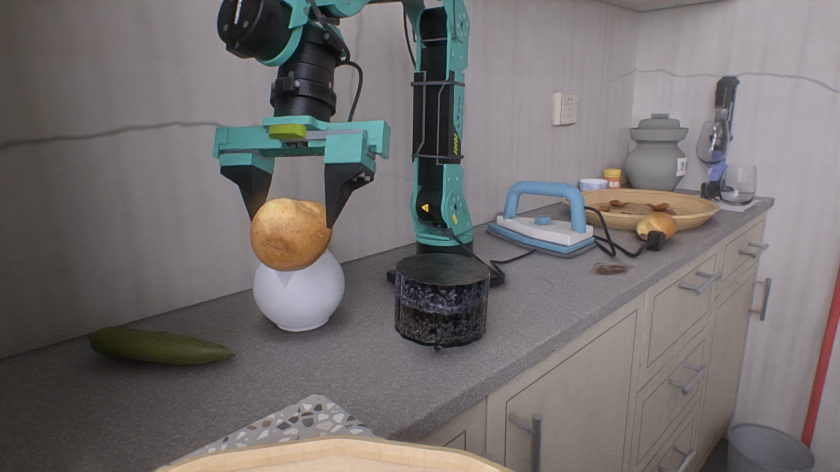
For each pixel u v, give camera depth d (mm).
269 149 492
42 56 566
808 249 1402
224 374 537
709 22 1472
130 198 654
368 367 545
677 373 1070
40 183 584
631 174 1493
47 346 610
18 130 562
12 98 553
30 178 577
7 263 575
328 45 478
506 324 645
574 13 1333
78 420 462
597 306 696
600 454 827
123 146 638
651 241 929
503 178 1231
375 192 948
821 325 1414
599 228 1127
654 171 1436
